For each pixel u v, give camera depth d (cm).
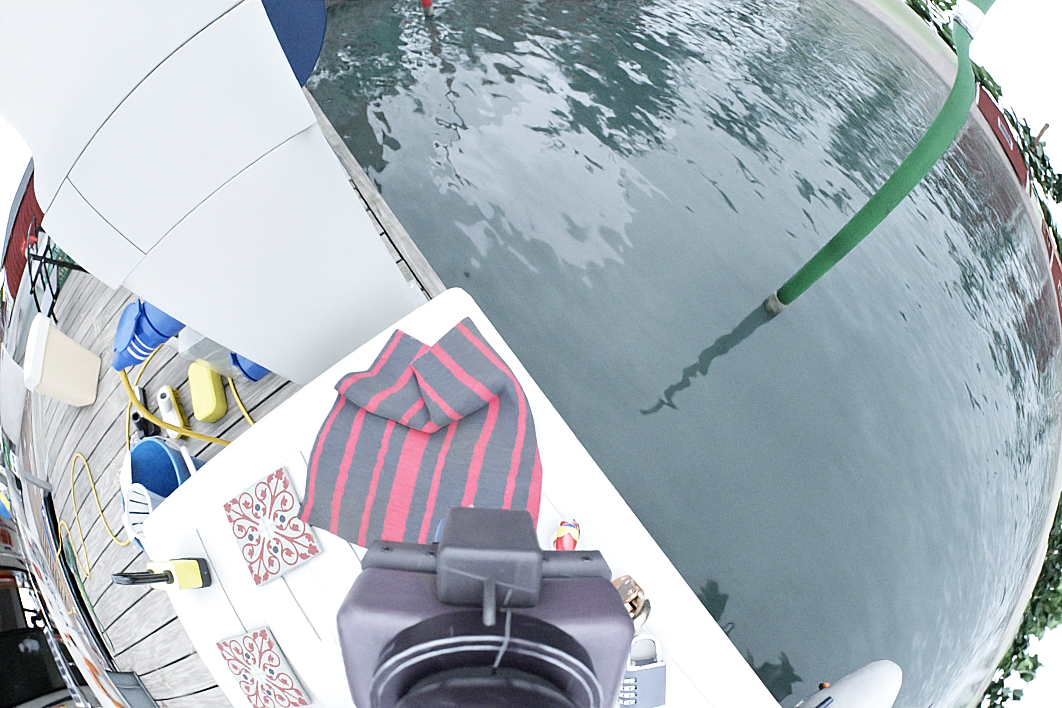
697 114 186.0
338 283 38.5
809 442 130.8
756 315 146.9
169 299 24.3
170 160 16.2
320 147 25.3
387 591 10.8
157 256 20.7
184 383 94.3
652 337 144.1
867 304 149.3
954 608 95.0
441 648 8.2
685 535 122.4
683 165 171.9
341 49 220.5
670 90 193.0
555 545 26.8
